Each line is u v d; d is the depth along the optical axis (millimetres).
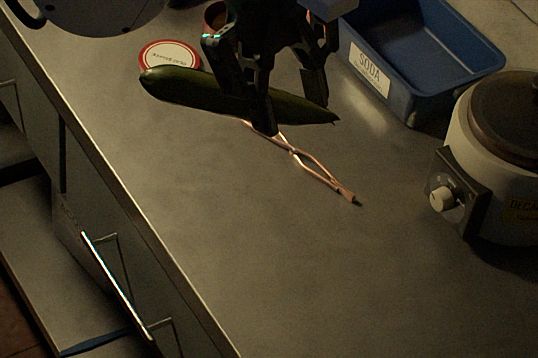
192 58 1517
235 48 992
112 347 1989
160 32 1559
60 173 1582
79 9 816
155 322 1439
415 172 1436
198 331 1320
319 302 1288
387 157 1448
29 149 2271
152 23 1569
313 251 1336
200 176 1394
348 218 1374
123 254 1460
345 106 1501
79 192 1534
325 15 940
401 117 1482
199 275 1296
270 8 1009
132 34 1550
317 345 1250
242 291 1287
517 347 1276
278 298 1286
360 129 1476
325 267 1322
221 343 1260
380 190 1410
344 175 1420
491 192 1300
